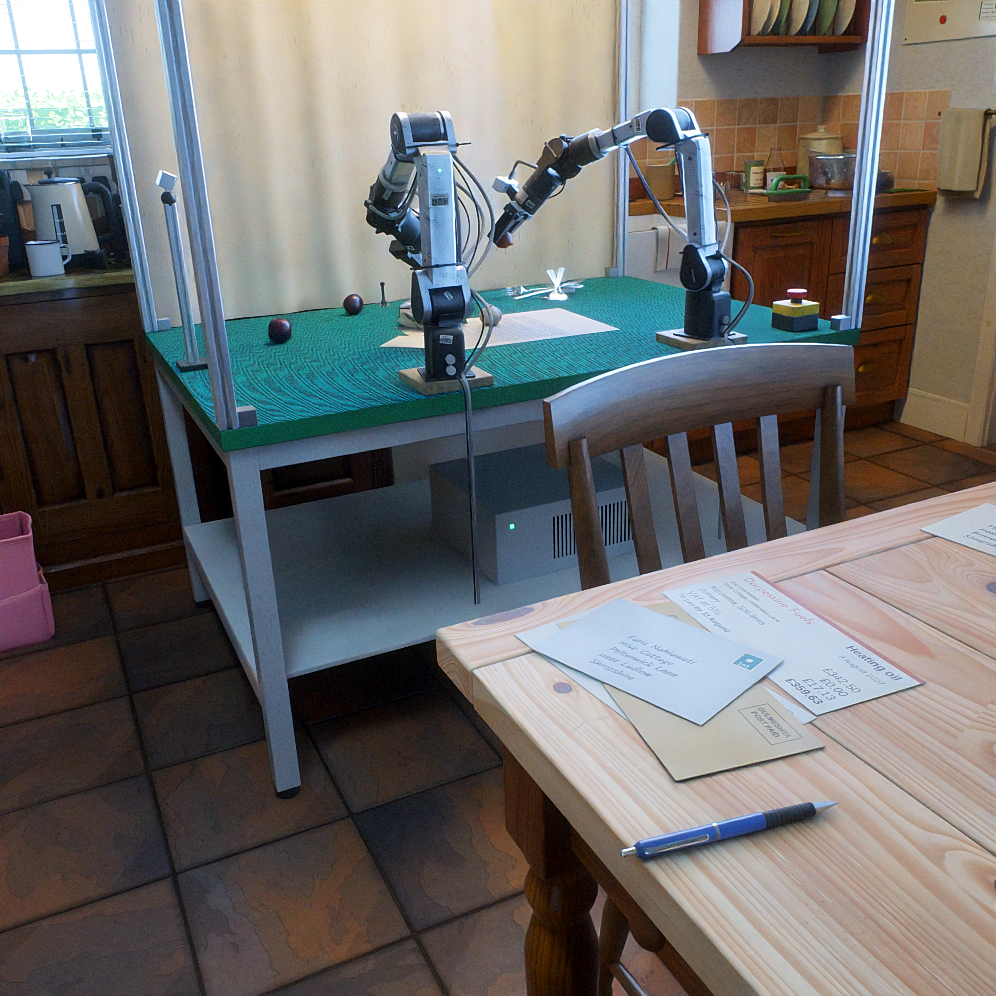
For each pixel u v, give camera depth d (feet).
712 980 1.668
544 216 8.744
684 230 9.783
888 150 11.690
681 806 1.961
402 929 4.889
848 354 3.864
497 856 5.347
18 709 6.886
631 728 2.215
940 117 10.960
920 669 2.403
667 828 1.903
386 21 7.609
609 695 2.340
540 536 6.739
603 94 8.565
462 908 5.004
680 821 1.920
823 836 1.867
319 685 7.038
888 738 2.147
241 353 6.618
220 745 6.397
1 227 7.927
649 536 3.619
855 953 1.607
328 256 7.960
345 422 5.224
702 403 3.674
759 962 1.597
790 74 12.128
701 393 3.664
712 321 6.186
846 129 12.200
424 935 4.849
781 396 3.813
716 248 6.256
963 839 1.845
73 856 5.467
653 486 8.395
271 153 7.518
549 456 3.346
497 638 2.619
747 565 2.980
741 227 10.284
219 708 6.805
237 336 7.158
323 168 7.713
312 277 8.000
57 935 4.933
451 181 5.242
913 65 11.166
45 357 8.072
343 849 5.442
